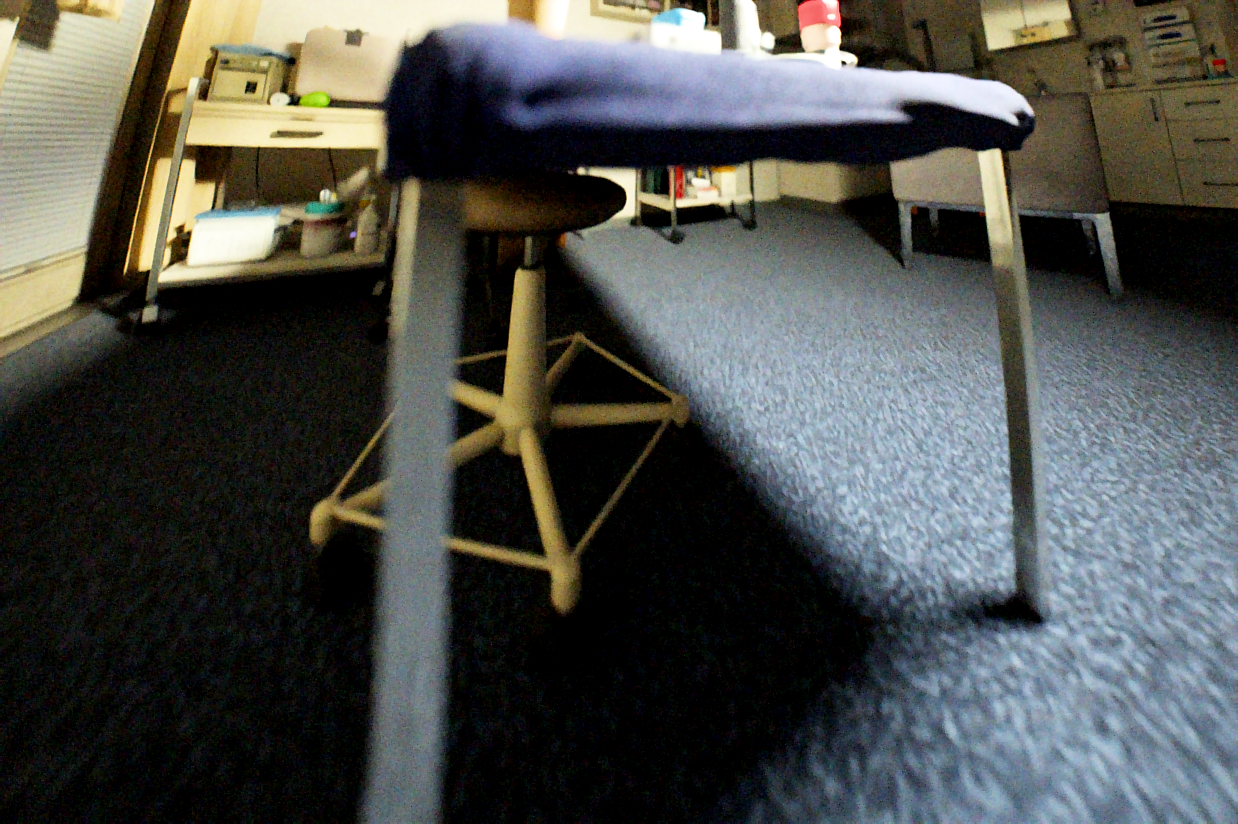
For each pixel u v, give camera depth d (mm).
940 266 1556
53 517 416
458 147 175
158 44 1265
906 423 682
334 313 1097
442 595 151
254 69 1182
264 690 293
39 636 318
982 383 783
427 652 143
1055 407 683
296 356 859
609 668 330
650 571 432
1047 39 2891
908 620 363
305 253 1157
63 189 923
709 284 1429
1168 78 2316
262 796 244
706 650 347
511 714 292
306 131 1149
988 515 480
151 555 389
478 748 269
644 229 2294
